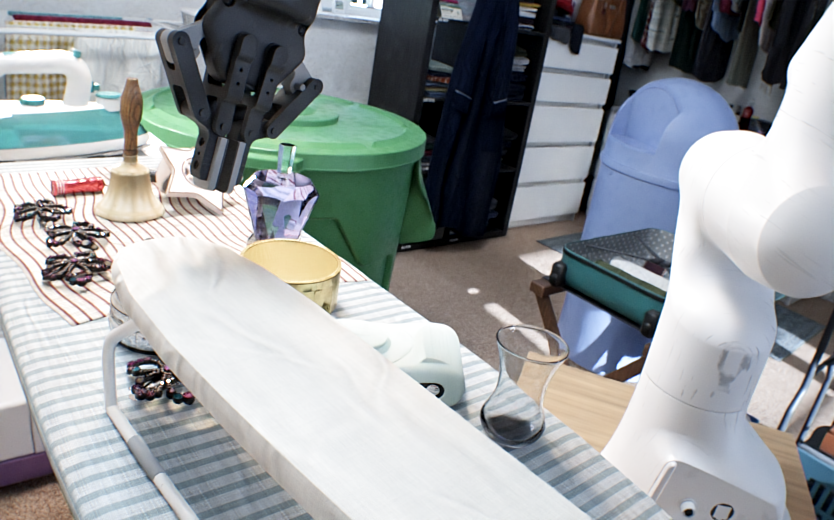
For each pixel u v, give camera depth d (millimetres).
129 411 444
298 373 337
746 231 505
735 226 520
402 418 317
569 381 893
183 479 395
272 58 438
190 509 363
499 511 267
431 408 328
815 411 1989
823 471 1602
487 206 3248
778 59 3298
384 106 3038
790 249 474
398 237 1596
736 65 3426
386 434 303
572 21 3583
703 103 2069
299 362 347
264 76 441
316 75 3038
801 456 1646
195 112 416
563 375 905
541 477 454
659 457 625
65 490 376
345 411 314
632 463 655
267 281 429
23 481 1443
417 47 2818
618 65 4252
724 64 3756
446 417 323
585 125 3807
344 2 3077
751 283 617
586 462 477
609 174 2247
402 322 635
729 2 3358
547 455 478
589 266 1682
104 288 594
